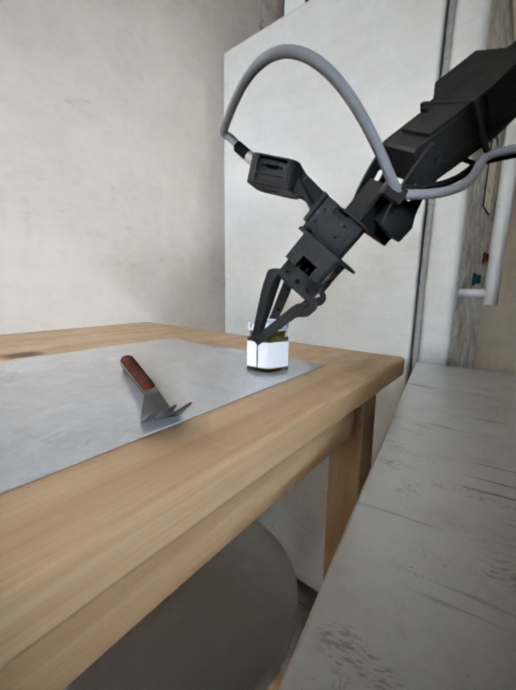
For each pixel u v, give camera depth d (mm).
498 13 568
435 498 220
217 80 904
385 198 278
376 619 140
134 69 723
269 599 412
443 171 263
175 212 846
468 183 248
